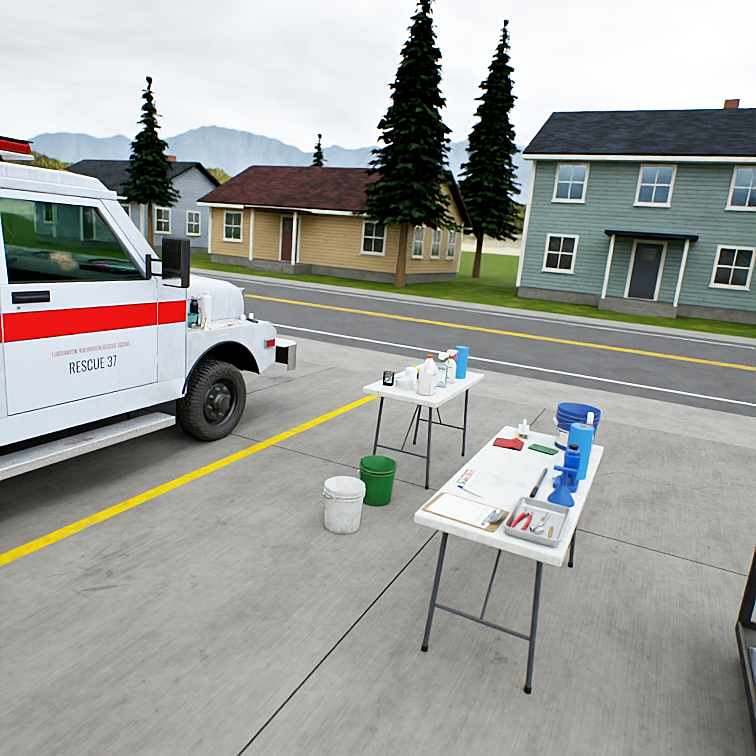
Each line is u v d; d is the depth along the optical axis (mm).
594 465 3144
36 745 2048
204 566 3208
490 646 2755
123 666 2443
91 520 3592
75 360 3701
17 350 3353
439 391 4455
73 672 2388
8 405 3362
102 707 2230
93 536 3415
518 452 3248
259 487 4250
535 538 2239
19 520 3523
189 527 3607
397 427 5887
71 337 3647
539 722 2333
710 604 3250
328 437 5426
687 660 2773
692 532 4111
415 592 3132
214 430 5041
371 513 3992
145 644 2580
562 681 2568
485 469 2956
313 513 3923
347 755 2112
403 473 4729
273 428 5546
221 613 2830
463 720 2311
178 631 2680
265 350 5482
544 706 2417
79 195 3584
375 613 2927
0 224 3183
